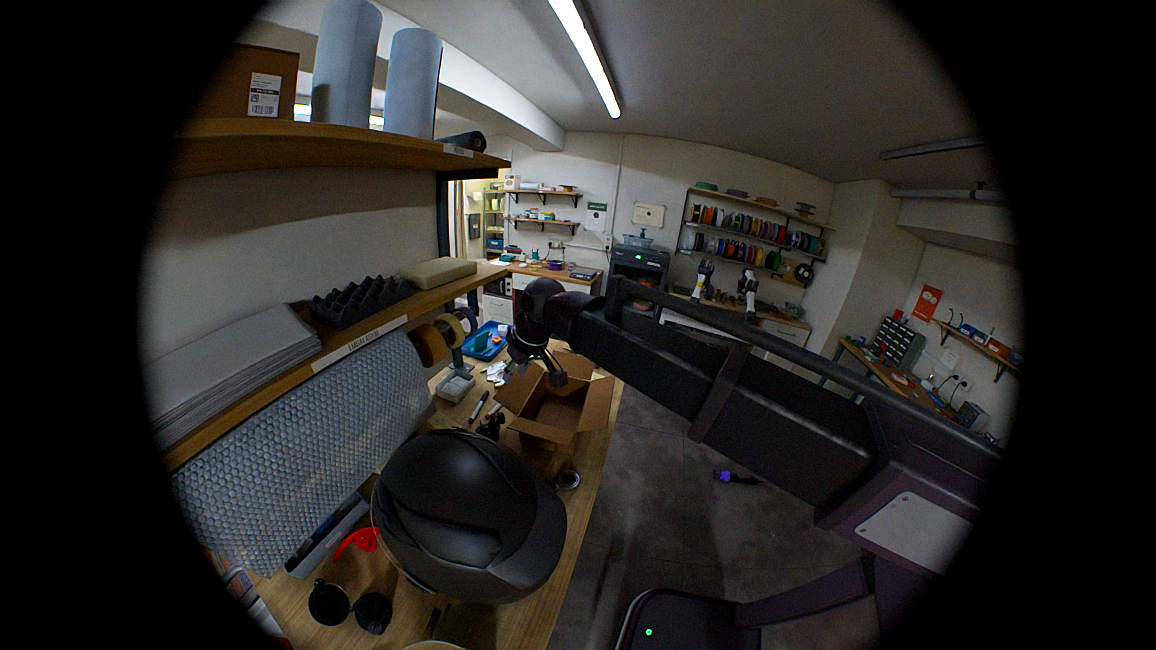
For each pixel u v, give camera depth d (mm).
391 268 502
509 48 780
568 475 518
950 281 726
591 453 587
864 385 113
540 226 2647
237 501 93
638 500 1211
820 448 120
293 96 114
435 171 536
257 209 188
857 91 450
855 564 225
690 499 1206
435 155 344
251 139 88
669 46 678
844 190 1414
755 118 1088
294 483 174
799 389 161
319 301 295
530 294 345
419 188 514
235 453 113
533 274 2237
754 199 1899
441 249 640
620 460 1471
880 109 450
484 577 184
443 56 695
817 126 860
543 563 218
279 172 203
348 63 161
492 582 186
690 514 1116
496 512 234
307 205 272
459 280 515
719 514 1097
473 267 557
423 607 212
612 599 715
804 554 756
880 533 73
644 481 1331
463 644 177
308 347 207
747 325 181
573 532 397
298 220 264
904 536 58
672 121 1524
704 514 1108
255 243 199
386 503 204
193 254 106
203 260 122
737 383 168
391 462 261
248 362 133
